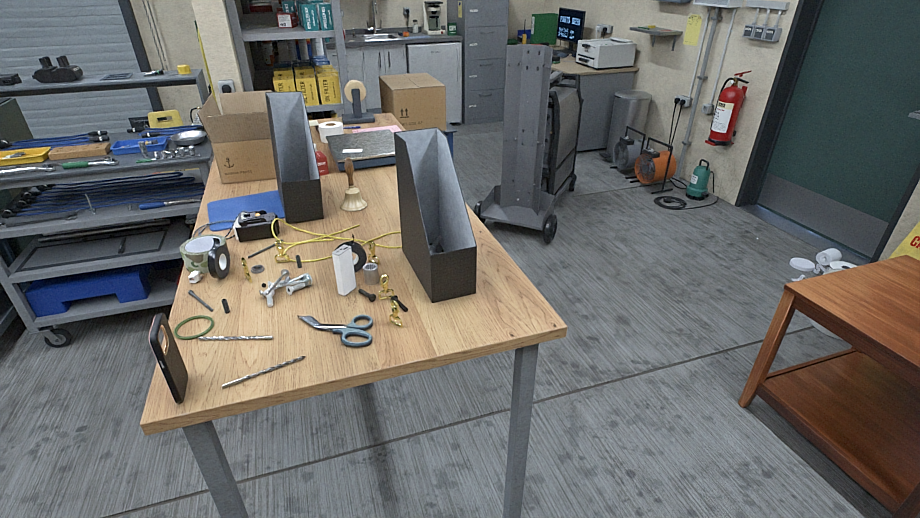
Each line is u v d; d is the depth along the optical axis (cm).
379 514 161.1
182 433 189.4
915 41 253.9
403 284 116.1
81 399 204.6
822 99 303.3
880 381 190.8
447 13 537.6
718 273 283.5
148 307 233.3
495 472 174.0
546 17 538.7
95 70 459.8
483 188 392.0
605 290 269.6
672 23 389.0
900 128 266.6
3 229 200.2
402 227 123.9
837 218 306.5
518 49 282.5
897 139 268.8
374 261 124.1
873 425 172.9
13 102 256.7
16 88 202.9
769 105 321.6
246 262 114.8
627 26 439.8
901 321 151.8
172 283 246.2
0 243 237.4
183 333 101.2
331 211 150.4
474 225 141.8
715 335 236.7
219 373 91.3
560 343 232.5
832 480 170.5
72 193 229.3
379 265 123.4
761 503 163.4
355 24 517.2
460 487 169.1
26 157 201.1
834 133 299.9
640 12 421.2
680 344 231.3
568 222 340.0
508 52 280.6
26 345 233.8
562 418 194.4
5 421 195.0
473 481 171.1
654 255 301.2
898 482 154.0
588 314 251.4
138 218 212.3
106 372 218.0
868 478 154.9
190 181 243.0
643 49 425.2
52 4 427.5
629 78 437.8
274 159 153.7
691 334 237.4
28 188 235.1
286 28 248.6
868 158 284.2
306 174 162.7
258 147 166.6
